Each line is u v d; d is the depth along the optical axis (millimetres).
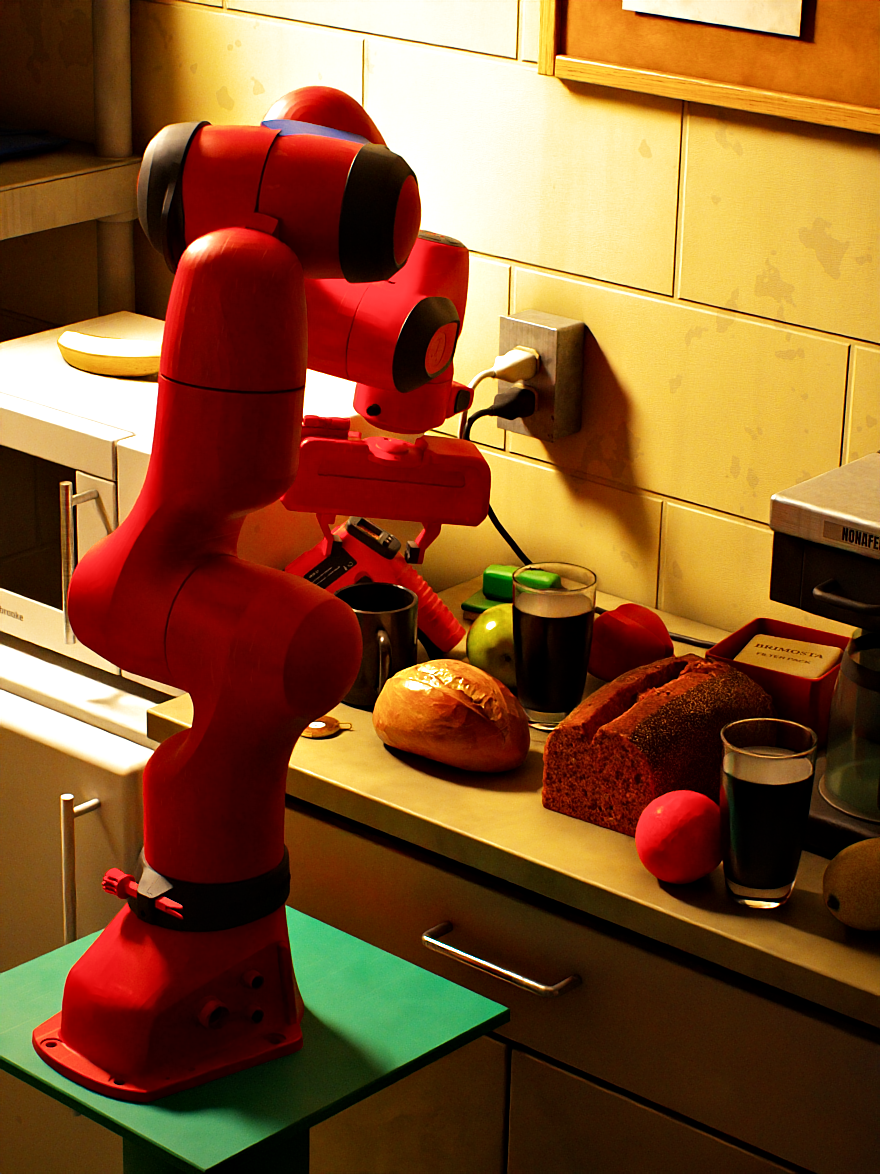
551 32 2774
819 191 2650
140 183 2177
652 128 2755
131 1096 2184
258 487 2125
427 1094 2540
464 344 2984
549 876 2356
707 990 2291
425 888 2473
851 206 2632
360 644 2150
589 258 2847
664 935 2290
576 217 2844
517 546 2865
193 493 2121
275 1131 2149
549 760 2437
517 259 2908
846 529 2274
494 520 2853
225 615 2128
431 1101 2539
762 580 2811
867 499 2308
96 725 2784
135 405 2832
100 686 2837
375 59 2962
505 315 2937
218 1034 2237
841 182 2632
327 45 3000
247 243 2097
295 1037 2260
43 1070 2224
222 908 2218
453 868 2456
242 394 2099
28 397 2851
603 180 2810
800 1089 2255
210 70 3121
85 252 3329
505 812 2446
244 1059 2230
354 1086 2212
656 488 2868
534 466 2965
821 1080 2238
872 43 2554
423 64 2921
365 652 2626
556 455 2942
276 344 2101
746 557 2816
